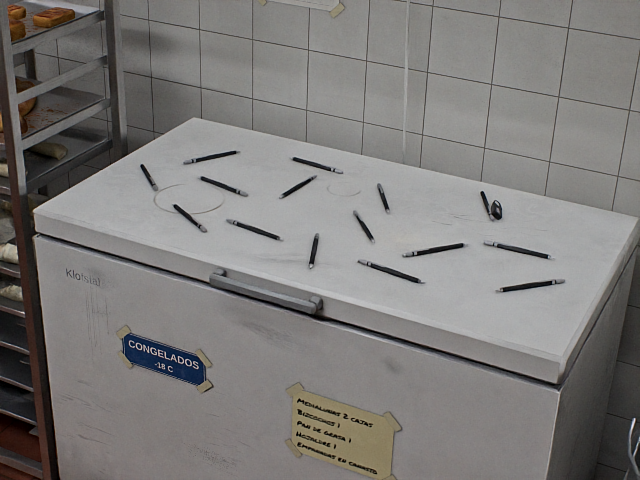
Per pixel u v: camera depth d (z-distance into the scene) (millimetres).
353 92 2506
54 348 2306
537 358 1762
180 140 2498
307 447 2082
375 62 2448
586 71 2233
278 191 2270
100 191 2243
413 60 2403
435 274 1975
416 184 2323
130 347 2194
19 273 2307
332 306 1913
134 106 2823
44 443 2485
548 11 2218
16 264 2374
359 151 2565
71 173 3027
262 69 2594
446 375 1861
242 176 2331
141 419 2272
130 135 2870
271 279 1953
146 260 2075
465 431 1892
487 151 2412
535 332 1810
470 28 2310
